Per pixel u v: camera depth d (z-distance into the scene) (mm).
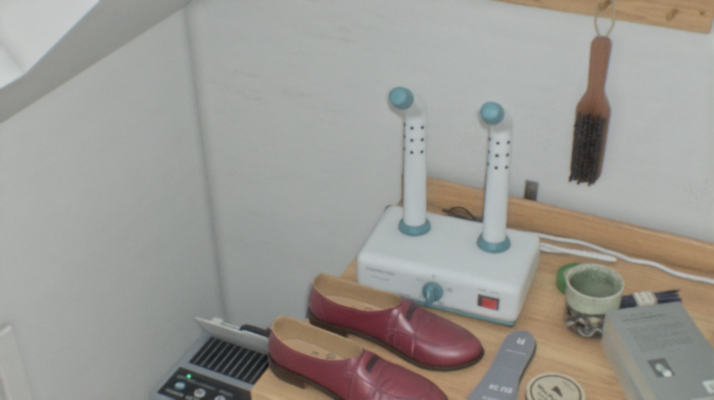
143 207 1736
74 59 1279
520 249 1423
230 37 1705
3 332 1456
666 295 1432
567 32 1421
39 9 1005
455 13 1486
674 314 1324
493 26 1469
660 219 1513
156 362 1897
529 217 1583
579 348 1357
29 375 1553
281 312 2024
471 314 1407
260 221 1911
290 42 1653
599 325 1350
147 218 1755
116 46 1511
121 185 1661
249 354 1842
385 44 1570
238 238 1965
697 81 1372
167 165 1775
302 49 1649
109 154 1611
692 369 1235
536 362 1336
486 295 1371
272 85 1719
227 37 1708
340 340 1301
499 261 1400
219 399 1740
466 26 1489
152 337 1863
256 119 1777
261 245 1946
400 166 1686
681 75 1378
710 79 1362
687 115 1405
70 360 1642
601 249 1538
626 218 1539
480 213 1623
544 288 1469
